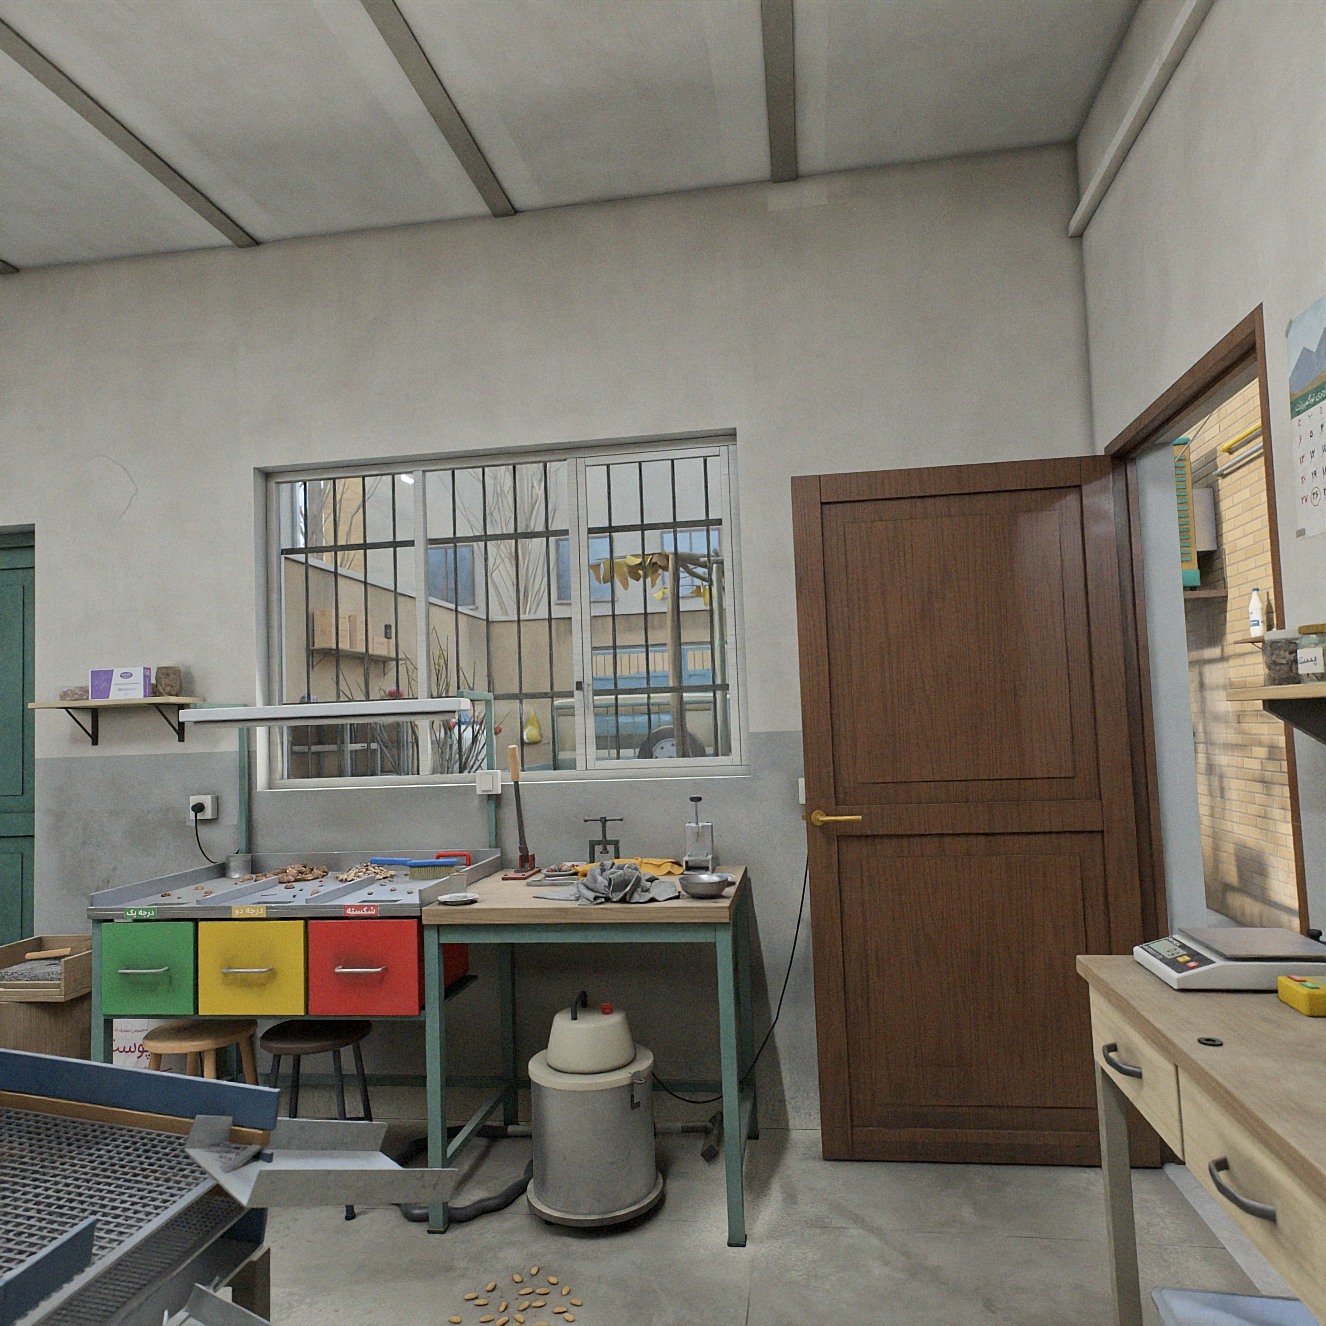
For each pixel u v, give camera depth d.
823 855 2.944
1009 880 2.882
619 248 3.386
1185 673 2.928
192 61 2.650
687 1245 2.463
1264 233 1.946
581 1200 2.511
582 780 3.373
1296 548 1.870
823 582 2.990
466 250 3.475
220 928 2.697
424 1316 2.211
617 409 3.356
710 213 3.341
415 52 2.622
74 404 3.691
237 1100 1.442
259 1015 2.682
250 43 2.588
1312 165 1.764
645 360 3.349
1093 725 2.883
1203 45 2.196
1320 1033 1.373
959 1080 2.869
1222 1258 2.336
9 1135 1.417
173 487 3.608
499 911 2.571
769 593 3.238
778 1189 2.737
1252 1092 1.171
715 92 2.845
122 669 3.405
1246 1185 1.171
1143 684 2.895
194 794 3.528
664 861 3.090
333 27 2.539
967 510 2.963
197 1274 1.346
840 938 2.925
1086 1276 2.276
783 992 3.027
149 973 2.723
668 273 3.353
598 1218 2.489
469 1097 3.306
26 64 2.631
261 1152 1.432
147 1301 1.283
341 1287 2.341
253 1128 1.440
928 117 3.004
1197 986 1.580
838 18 2.571
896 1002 2.903
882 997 2.908
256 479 3.579
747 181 3.312
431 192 3.309
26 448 3.713
